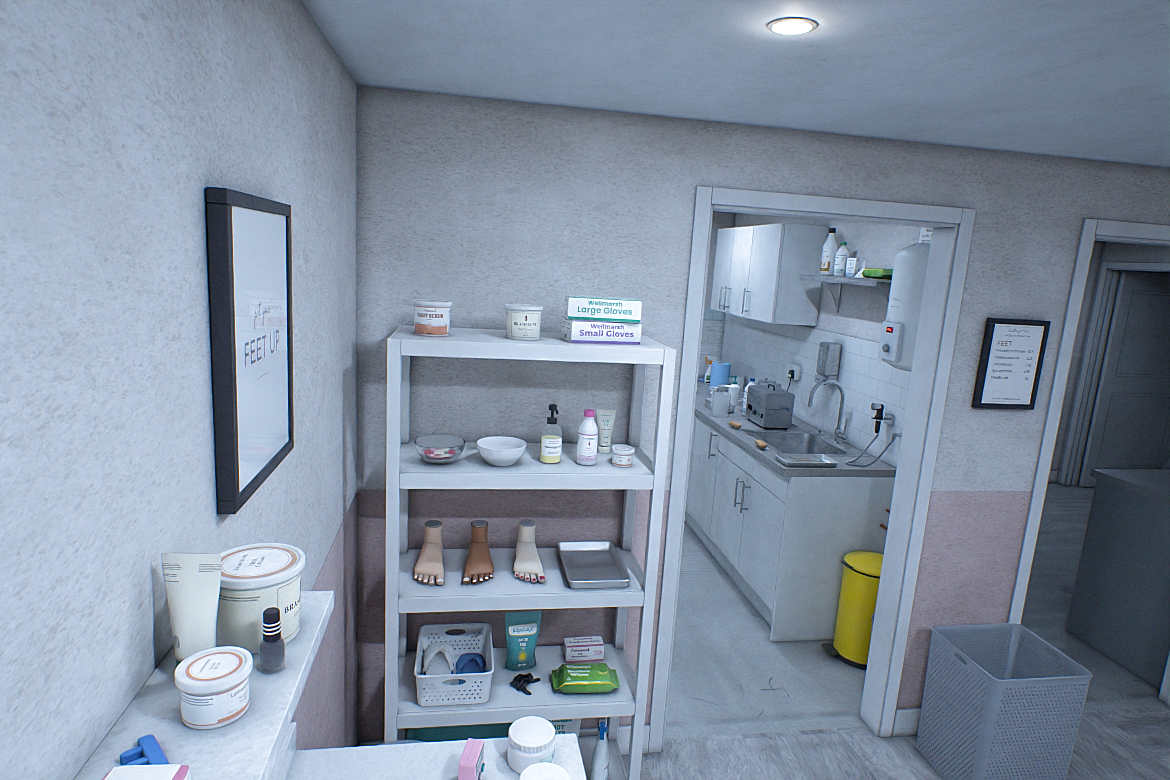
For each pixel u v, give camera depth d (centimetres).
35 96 53.7
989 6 117.8
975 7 118.6
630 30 141.5
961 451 265.0
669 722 284.8
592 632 253.2
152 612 76.9
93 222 62.5
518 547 225.1
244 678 70.1
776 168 231.4
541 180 219.3
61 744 59.7
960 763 266.1
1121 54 137.6
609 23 138.1
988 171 244.5
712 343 584.3
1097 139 216.2
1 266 50.3
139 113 70.7
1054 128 205.0
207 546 93.3
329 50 164.3
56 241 57.0
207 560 75.7
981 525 273.1
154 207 74.7
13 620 52.8
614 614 253.3
